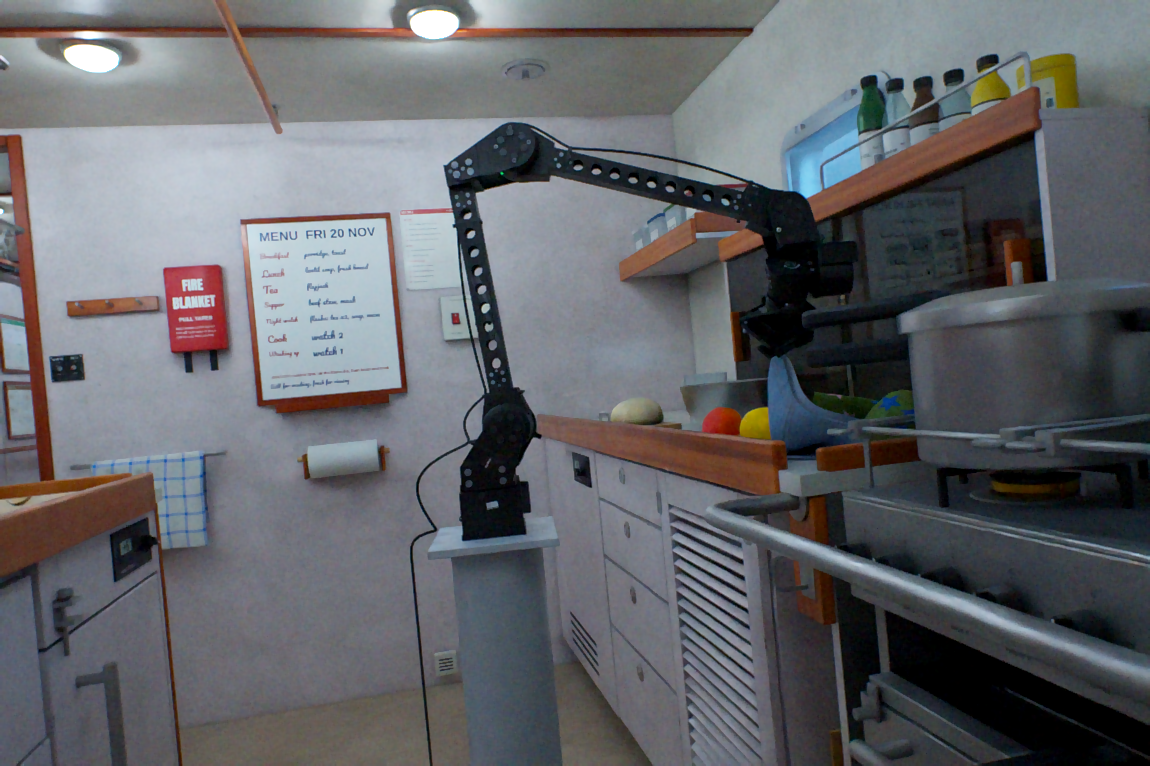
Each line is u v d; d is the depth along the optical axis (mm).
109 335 2678
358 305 2834
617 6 2163
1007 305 729
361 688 2831
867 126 1683
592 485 2267
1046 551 658
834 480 1041
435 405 2899
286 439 2791
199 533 2661
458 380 2918
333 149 2838
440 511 2897
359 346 2832
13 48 2081
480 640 1092
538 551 1127
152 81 2363
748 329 1182
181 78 2361
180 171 2732
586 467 2303
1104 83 1261
